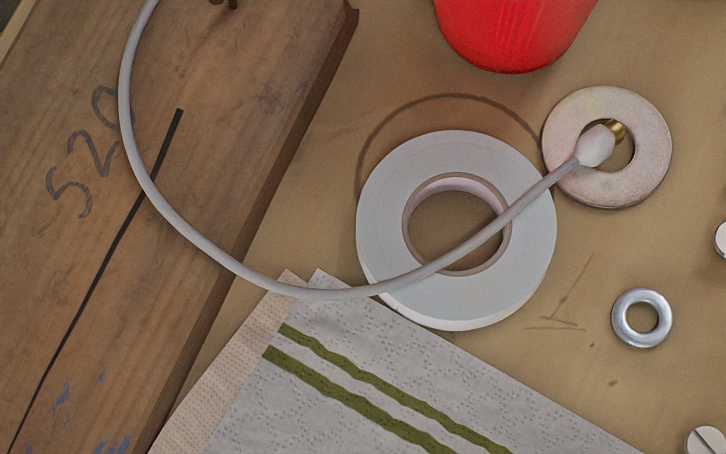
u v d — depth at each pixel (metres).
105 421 0.625
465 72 0.709
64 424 0.624
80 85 0.666
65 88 0.666
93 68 0.669
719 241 0.668
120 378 0.630
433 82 0.708
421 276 0.661
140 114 0.663
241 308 0.678
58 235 0.647
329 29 0.674
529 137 0.700
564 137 0.696
